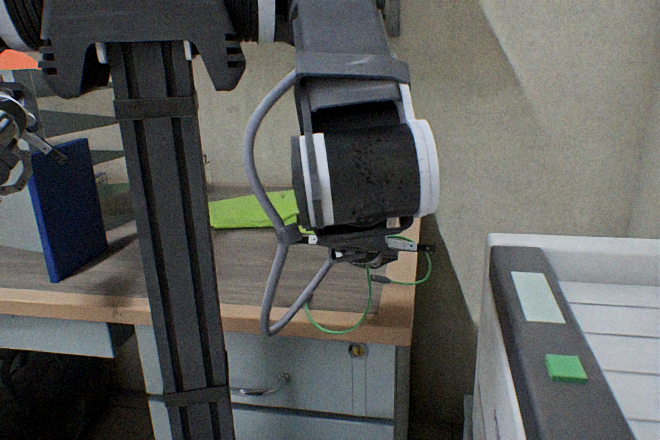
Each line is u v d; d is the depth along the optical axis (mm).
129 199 1300
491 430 399
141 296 799
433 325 1470
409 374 1457
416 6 1198
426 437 1514
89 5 365
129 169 431
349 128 337
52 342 838
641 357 351
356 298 773
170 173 439
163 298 484
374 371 742
